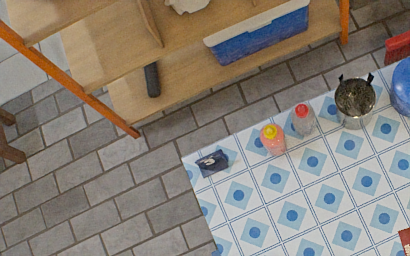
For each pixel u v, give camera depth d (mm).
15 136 2216
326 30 2136
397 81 1363
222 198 1433
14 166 2192
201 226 2160
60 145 2210
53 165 2195
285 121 1471
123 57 1701
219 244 1412
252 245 1413
